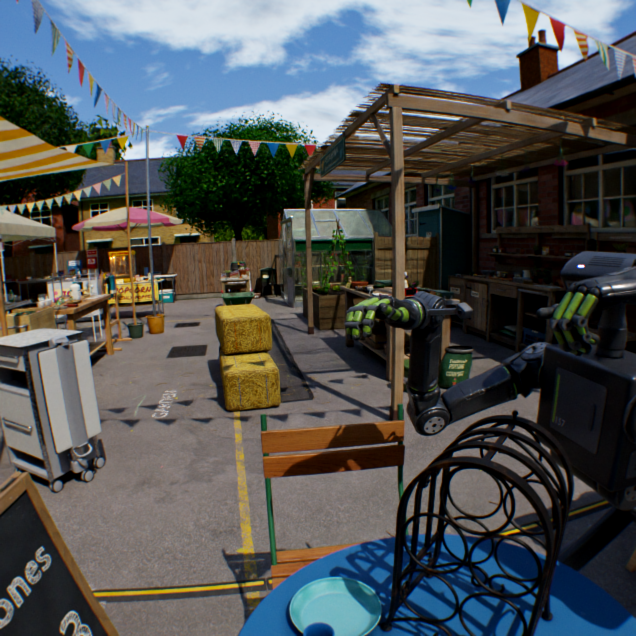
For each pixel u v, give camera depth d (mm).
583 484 2164
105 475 2426
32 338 2189
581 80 4931
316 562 771
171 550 1788
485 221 6616
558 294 5107
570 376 845
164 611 1421
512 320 5807
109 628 1086
